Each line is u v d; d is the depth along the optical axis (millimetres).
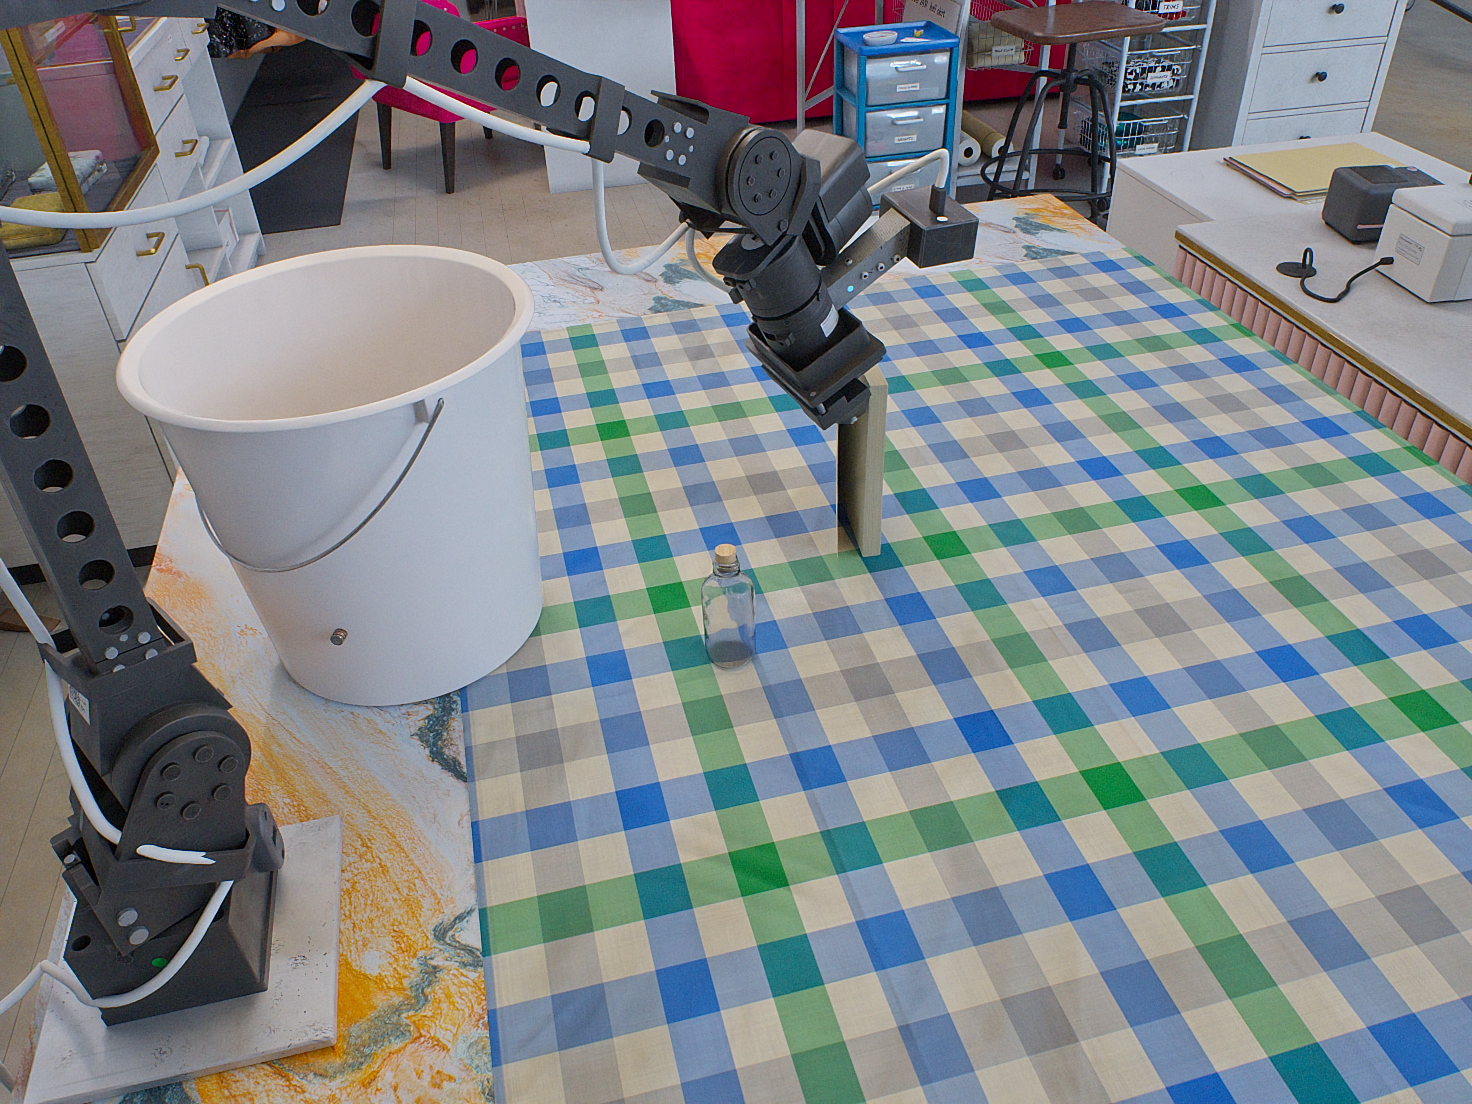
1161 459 1064
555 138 589
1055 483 1039
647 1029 623
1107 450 1080
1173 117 3894
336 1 488
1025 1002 626
